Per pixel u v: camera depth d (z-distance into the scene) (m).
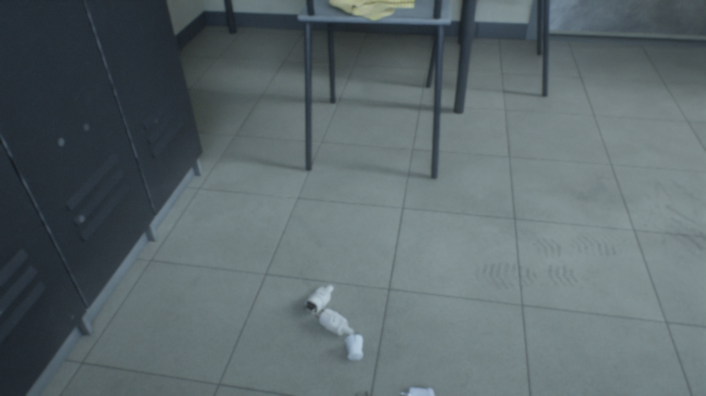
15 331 0.905
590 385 1.024
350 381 1.044
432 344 1.107
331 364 1.075
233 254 1.334
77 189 1.028
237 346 1.115
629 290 1.209
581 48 2.280
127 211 1.201
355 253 1.326
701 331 1.116
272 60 2.261
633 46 2.283
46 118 0.931
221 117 1.884
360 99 1.965
